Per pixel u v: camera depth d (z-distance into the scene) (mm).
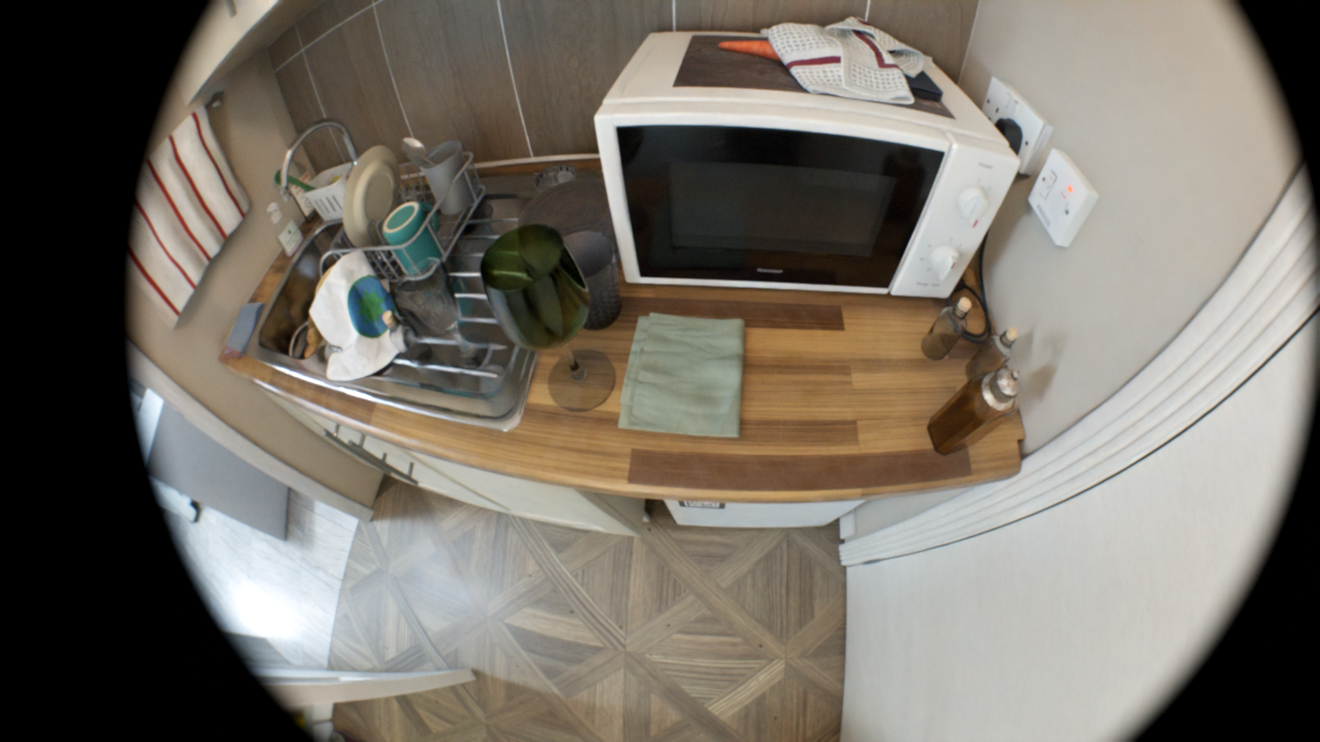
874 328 532
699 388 471
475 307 540
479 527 1088
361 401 425
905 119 375
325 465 826
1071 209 336
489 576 987
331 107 559
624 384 473
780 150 384
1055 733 129
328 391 424
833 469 418
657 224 465
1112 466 251
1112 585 193
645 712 755
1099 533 247
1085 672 157
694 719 749
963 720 298
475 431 424
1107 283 302
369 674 501
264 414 577
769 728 727
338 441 477
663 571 1070
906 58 461
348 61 483
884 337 523
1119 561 199
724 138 376
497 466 405
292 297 590
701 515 970
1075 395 345
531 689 751
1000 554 417
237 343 427
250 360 425
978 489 495
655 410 454
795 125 361
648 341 507
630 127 366
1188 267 180
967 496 521
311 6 306
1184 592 95
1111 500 246
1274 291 72
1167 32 130
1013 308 491
